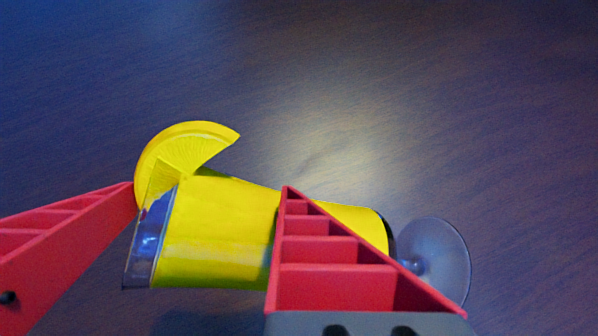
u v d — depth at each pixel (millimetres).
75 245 102
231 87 378
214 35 401
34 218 107
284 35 405
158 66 383
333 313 62
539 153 367
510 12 434
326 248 93
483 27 423
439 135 369
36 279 86
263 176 344
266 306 64
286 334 57
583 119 384
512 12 434
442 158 360
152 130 356
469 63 403
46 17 400
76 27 397
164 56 388
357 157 356
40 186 331
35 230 93
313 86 383
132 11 408
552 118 382
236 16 412
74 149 346
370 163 354
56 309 295
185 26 404
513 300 314
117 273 307
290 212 123
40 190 330
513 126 377
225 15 412
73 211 107
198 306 301
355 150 358
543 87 396
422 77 393
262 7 418
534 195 350
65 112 359
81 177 336
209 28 404
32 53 382
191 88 375
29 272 84
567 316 311
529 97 391
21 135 348
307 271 78
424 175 352
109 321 294
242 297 305
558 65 408
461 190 348
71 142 348
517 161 362
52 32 393
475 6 434
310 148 357
